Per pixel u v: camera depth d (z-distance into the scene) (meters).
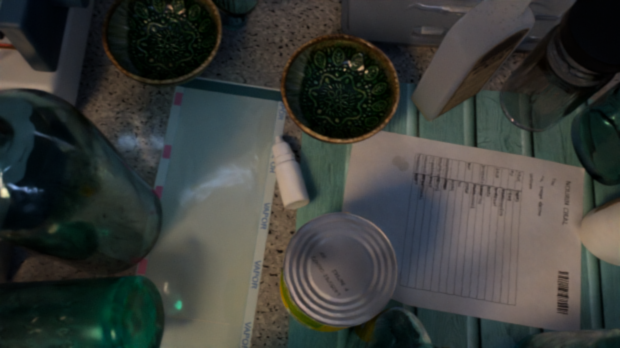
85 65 0.532
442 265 0.503
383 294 0.392
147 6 0.529
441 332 0.488
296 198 0.487
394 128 0.535
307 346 0.477
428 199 0.518
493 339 0.489
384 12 0.569
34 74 0.460
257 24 0.556
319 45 0.515
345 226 0.403
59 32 0.458
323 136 0.484
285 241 0.502
